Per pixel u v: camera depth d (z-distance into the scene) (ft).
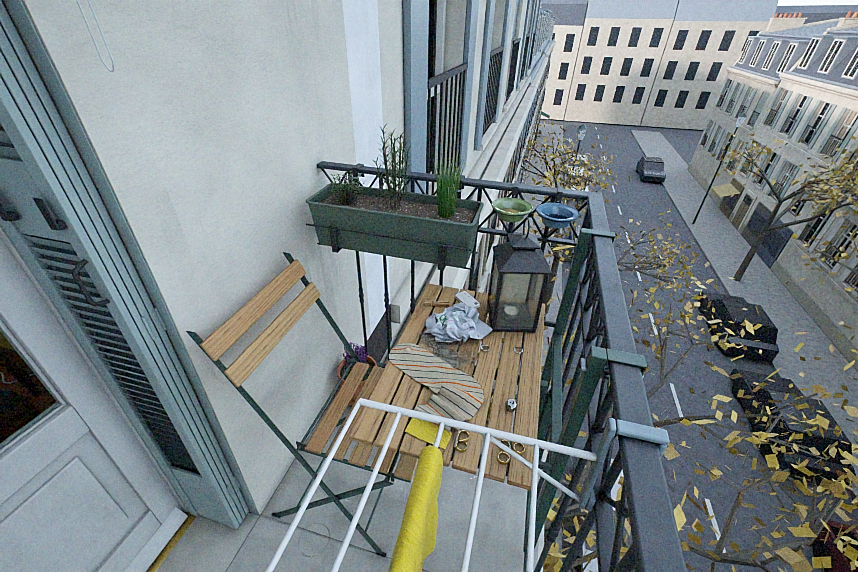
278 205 3.714
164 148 2.504
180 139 2.601
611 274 2.508
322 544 4.153
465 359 3.088
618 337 2.011
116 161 2.239
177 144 2.586
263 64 3.218
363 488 3.475
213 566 3.982
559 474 2.433
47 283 2.566
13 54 1.842
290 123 3.681
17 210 2.263
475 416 2.649
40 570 3.072
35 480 2.937
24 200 2.199
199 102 2.694
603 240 2.893
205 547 4.119
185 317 2.889
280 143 3.589
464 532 4.274
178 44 2.482
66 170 2.111
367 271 6.190
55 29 1.886
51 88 1.975
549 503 2.628
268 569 1.346
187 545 4.133
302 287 4.384
